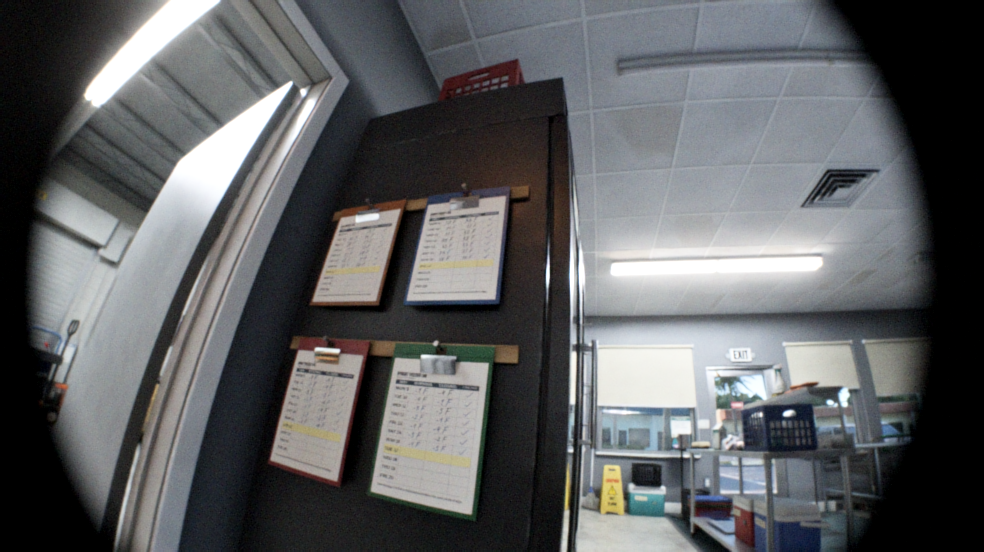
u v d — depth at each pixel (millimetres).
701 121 1937
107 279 4081
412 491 575
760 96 1676
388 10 1431
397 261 858
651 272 3673
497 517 541
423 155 1014
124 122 2851
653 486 3786
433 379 661
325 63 1054
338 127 1160
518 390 629
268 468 716
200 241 825
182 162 1500
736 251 3204
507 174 871
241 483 754
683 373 4570
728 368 4441
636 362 4857
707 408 4279
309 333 850
